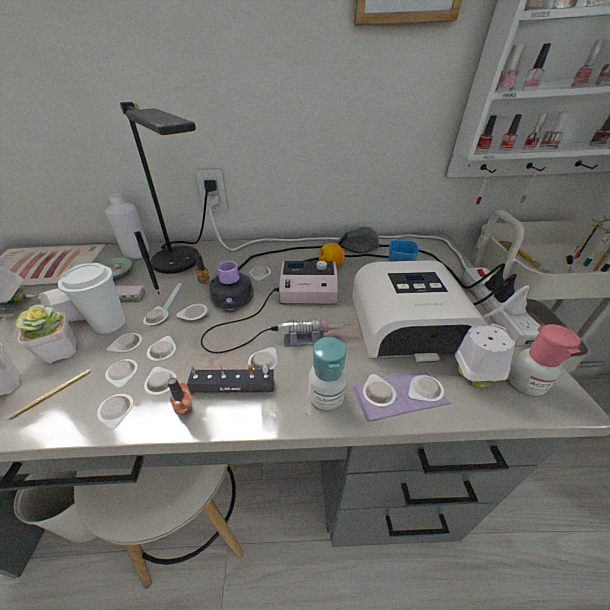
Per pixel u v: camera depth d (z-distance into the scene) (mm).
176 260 855
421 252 908
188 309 707
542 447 571
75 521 913
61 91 733
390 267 671
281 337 650
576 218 985
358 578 935
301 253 912
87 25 666
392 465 594
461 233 1001
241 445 485
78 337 655
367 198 918
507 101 769
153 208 911
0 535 893
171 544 1004
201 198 894
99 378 573
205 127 787
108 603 904
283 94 751
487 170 837
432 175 883
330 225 967
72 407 526
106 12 655
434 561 965
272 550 988
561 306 1052
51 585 938
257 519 1054
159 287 790
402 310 562
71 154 815
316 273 723
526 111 785
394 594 909
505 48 648
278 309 719
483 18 684
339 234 987
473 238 1014
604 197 946
